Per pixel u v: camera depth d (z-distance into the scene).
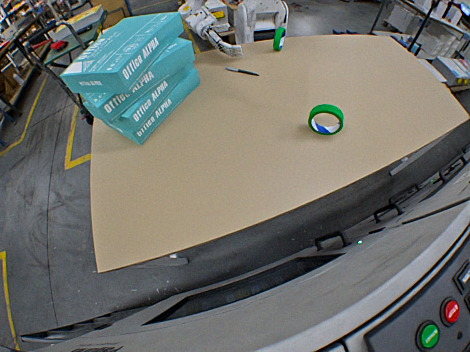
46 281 0.992
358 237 0.544
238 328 0.216
